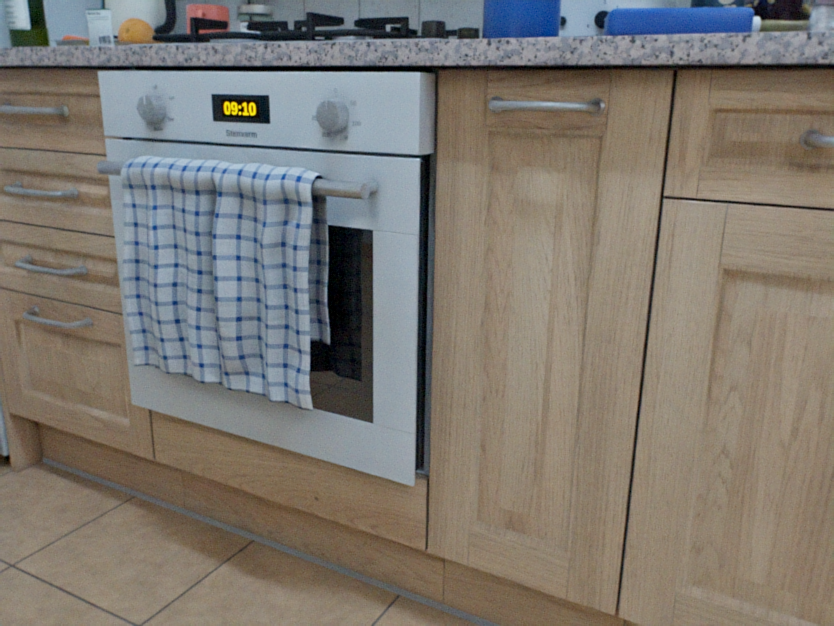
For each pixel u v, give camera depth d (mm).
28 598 1284
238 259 1069
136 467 1585
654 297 902
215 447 1352
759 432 883
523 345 1004
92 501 1586
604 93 873
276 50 1034
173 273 1146
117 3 1583
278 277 1044
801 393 850
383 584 1319
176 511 1552
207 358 1145
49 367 1540
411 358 1045
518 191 955
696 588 975
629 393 947
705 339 885
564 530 1051
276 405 1194
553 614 1163
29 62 1285
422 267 1063
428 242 1058
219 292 1078
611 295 928
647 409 941
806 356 838
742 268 848
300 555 1404
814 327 827
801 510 881
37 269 1403
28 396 1600
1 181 1467
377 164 996
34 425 1715
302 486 1269
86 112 1304
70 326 1414
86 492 1620
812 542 884
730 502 920
